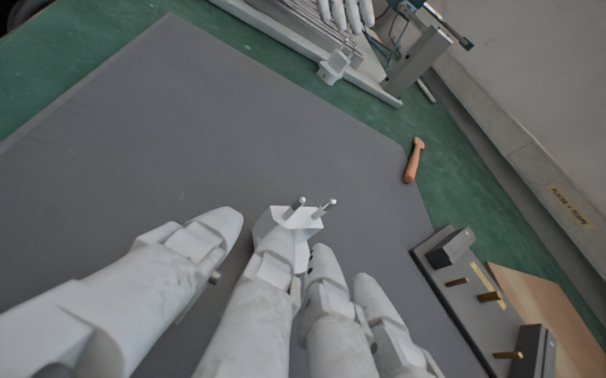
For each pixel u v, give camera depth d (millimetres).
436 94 781
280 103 250
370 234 207
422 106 586
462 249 225
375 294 80
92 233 107
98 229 109
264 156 193
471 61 702
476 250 303
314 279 73
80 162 121
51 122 124
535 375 176
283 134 222
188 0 278
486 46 674
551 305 317
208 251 50
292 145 220
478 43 696
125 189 125
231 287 125
